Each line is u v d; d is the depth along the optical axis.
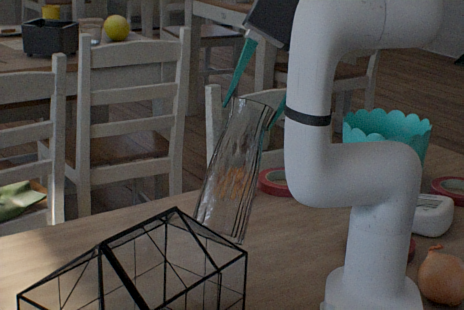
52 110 1.910
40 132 1.901
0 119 2.961
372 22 0.791
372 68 3.682
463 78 5.582
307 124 0.814
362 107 4.700
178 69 2.332
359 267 0.919
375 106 4.735
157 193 2.826
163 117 2.378
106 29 2.717
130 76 2.556
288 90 0.840
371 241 0.898
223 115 1.652
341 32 0.785
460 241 1.266
